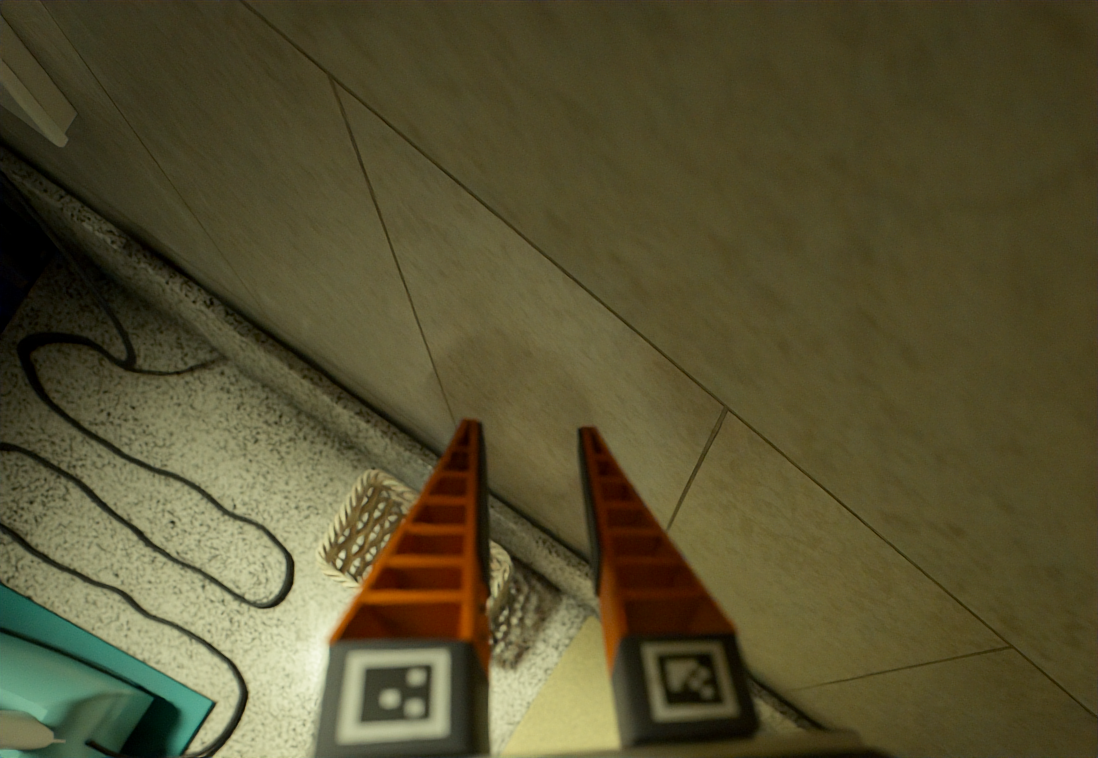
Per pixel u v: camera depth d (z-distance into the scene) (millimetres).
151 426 386
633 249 133
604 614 84
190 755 399
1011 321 102
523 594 444
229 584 404
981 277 98
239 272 273
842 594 224
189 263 299
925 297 106
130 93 191
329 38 128
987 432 124
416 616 71
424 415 305
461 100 124
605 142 114
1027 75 74
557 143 120
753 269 121
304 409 391
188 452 391
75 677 351
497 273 168
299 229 208
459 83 120
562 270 152
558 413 222
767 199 106
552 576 420
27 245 387
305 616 416
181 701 402
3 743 306
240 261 261
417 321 220
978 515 147
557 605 450
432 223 165
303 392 355
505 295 175
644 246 131
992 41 73
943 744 310
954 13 73
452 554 80
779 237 111
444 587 77
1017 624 179
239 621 408
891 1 75
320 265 223
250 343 326
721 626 74
